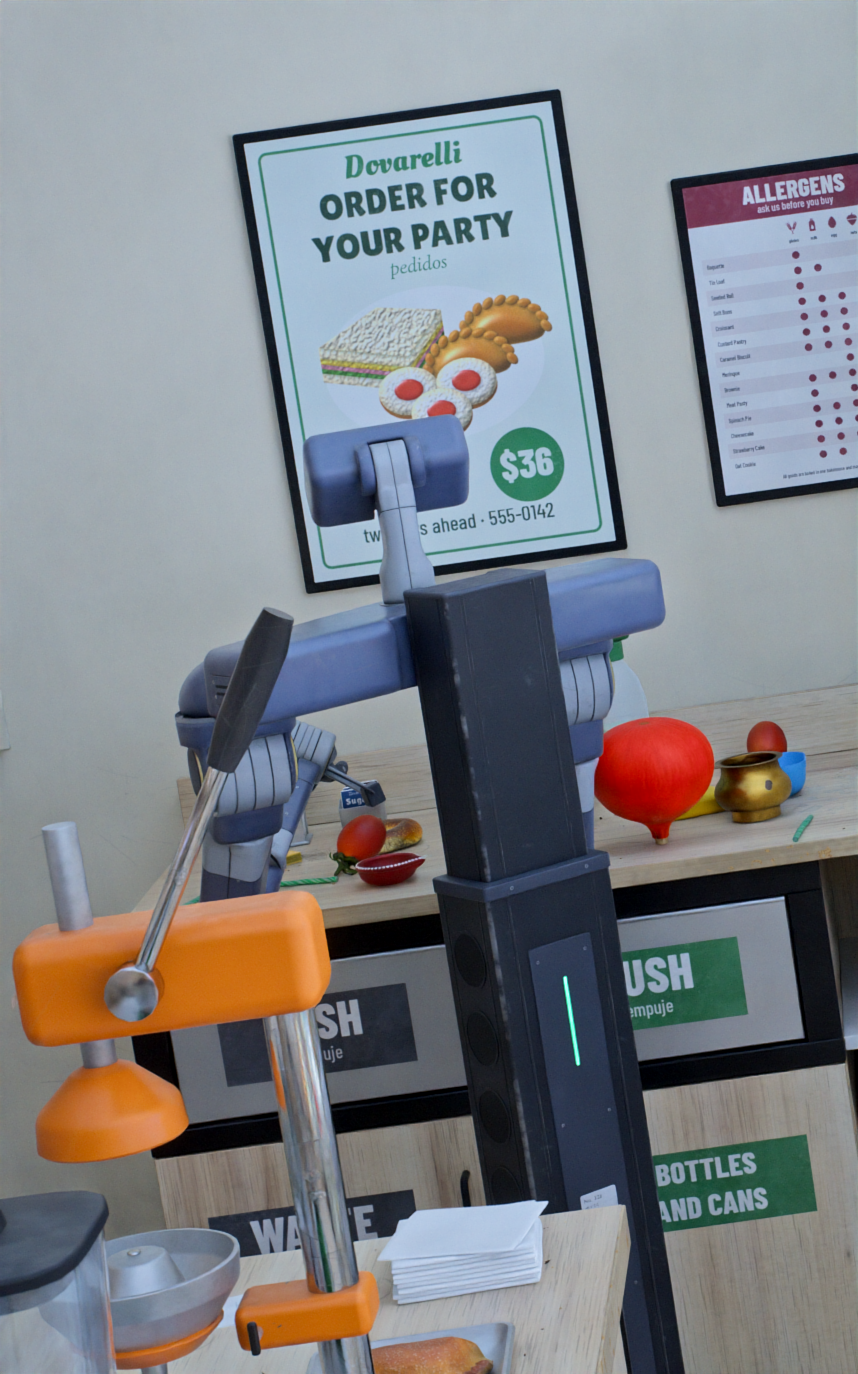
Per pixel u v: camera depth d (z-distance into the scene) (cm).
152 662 474.6
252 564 472.7
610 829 443.4
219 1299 216.1
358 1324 216.6
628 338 468.9
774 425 469.6
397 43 462.3
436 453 377.6
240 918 212.3
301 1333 216.6
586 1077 372.0
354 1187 427.0
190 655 474.5
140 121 463.3
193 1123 426.1
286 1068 215.0
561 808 370.7
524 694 367.3
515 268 465.7
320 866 445.9
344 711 476.1
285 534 472.2
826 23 463.0
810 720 473.1
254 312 467.5
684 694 476.6
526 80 463.4
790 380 468.7
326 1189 216.4
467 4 461.7
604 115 464.3
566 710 370.9
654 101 464.1
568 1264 282.0
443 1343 257.9
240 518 471.7
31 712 475.3
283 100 463.2
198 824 208.8
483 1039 370.3
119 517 471.4
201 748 367.8
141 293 466.8
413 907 420.2
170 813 477.9
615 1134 374.6
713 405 469.0
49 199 464.7
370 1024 424.4
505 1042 366.6
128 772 476.9
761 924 423.5
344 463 375.5
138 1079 215.4
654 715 472.6
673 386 470.1
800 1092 426.2
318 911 216.2
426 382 467.9
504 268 465.7
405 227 464.6
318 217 464.2
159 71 462.3
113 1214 486.5
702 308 467.0
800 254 466.1
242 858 380.4
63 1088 215.3
